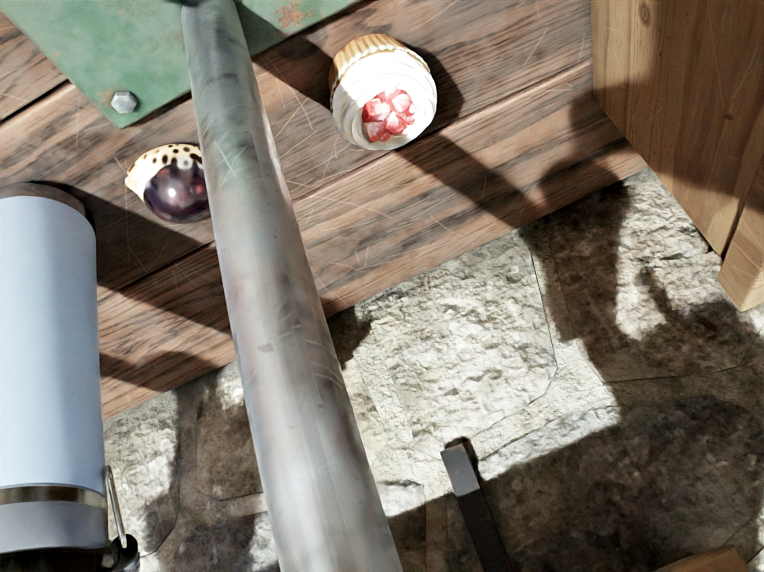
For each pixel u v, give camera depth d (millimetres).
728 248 321
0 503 227
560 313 515
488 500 455
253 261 178
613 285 508
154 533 537
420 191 469
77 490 252
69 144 334
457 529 453
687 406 439
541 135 458
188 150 352
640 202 538
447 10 342
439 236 527
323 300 552
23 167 336
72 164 346
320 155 407
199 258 452
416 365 533
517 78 403
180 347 542
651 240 516
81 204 359
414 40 353
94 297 338
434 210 495
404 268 551
